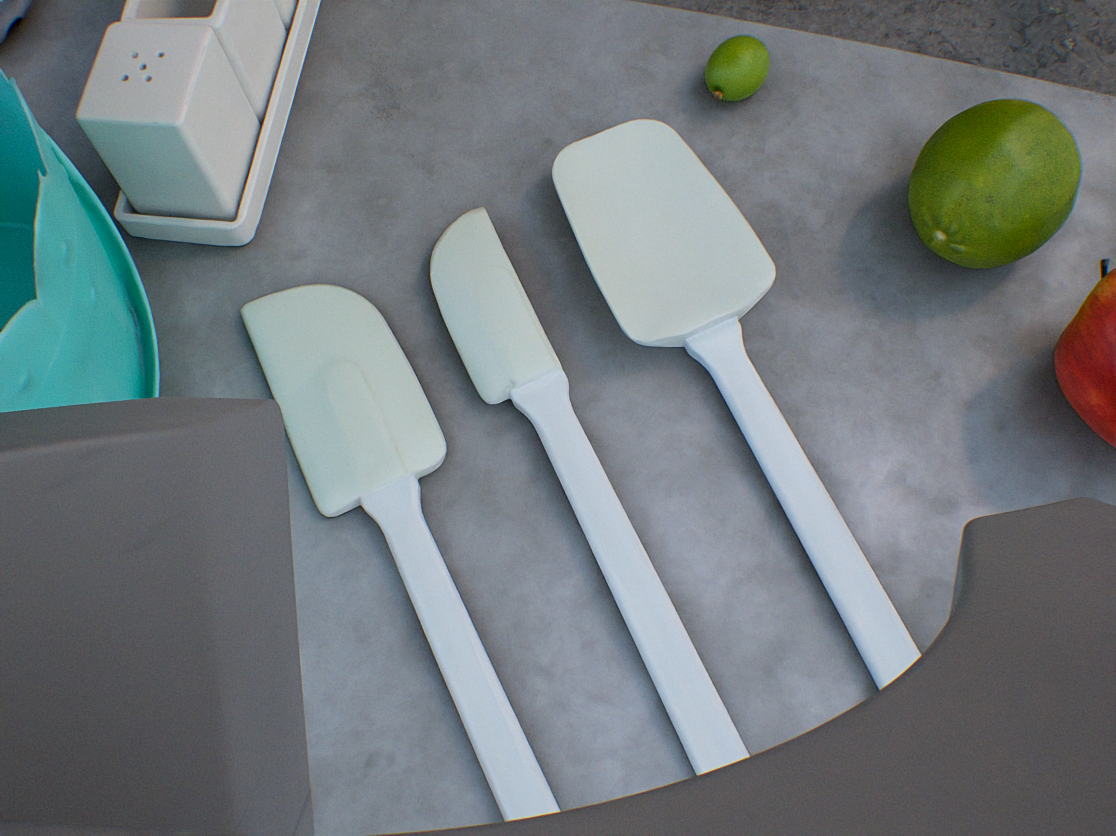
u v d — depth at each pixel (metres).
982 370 0.417
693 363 0.423
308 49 0.482
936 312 0.426
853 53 0.469
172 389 0.430
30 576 0.074
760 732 0.376
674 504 0.405
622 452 0.413
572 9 0.482
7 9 0.473
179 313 0.441
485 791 0.374
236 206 0.441
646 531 0.402
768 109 0.460
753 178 0.449
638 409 0.418
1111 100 0.456
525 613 0.394
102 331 0.369
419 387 0.419
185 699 0.090
